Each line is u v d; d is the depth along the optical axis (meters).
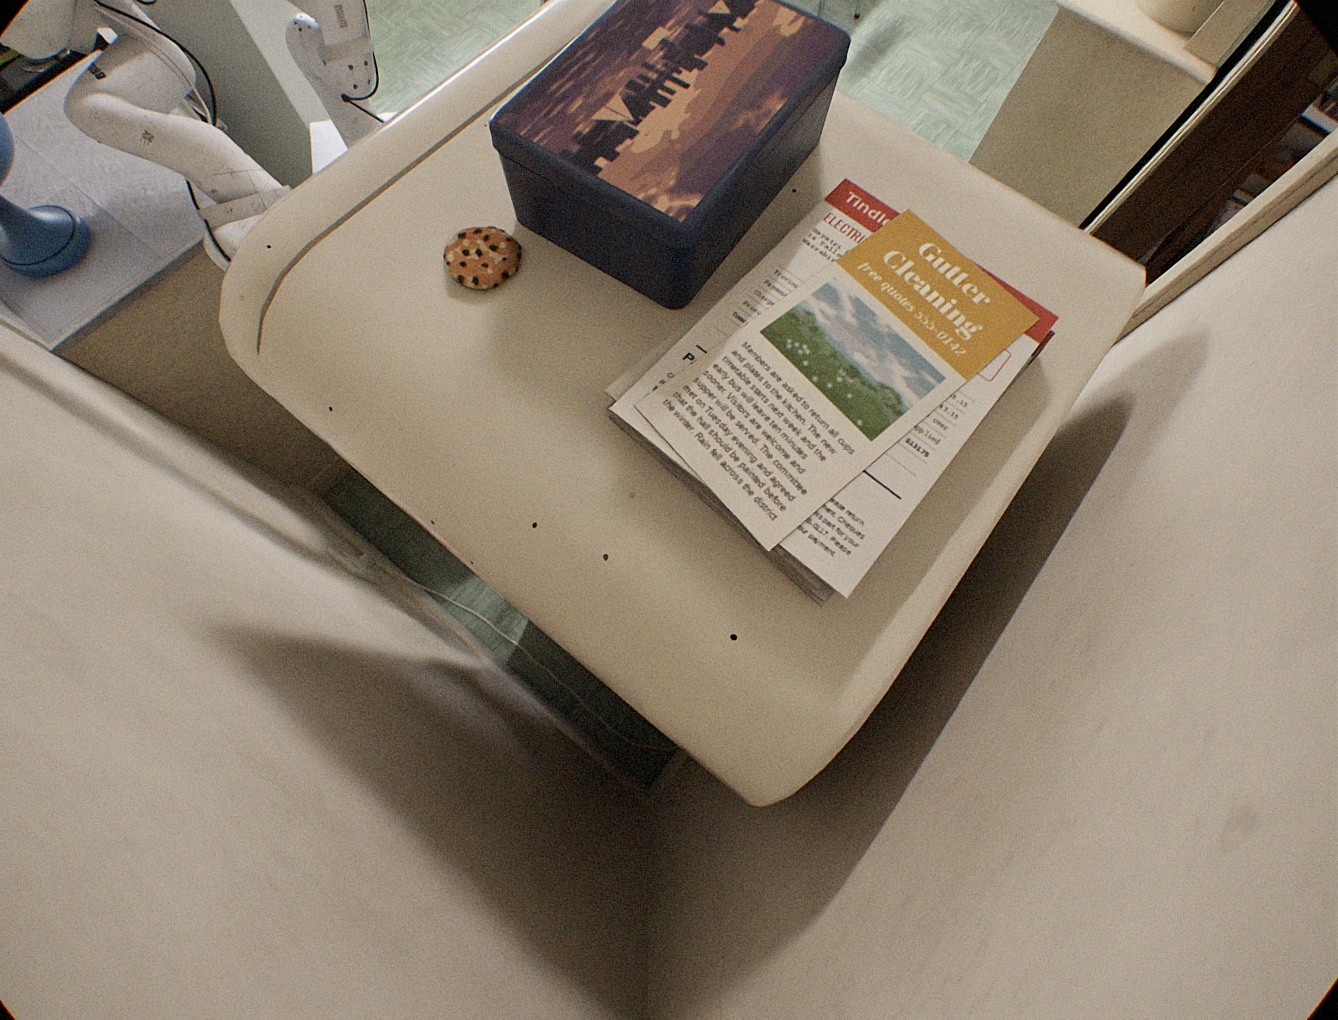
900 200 0.494
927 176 0.503
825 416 0.395
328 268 0.457
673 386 0.398
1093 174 1.750
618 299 0.455
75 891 0.254
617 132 0.395
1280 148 2.308
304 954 0.316
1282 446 0.305
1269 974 0.156
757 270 0.431
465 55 2.553
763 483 0.379
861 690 0.371
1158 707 0.258
